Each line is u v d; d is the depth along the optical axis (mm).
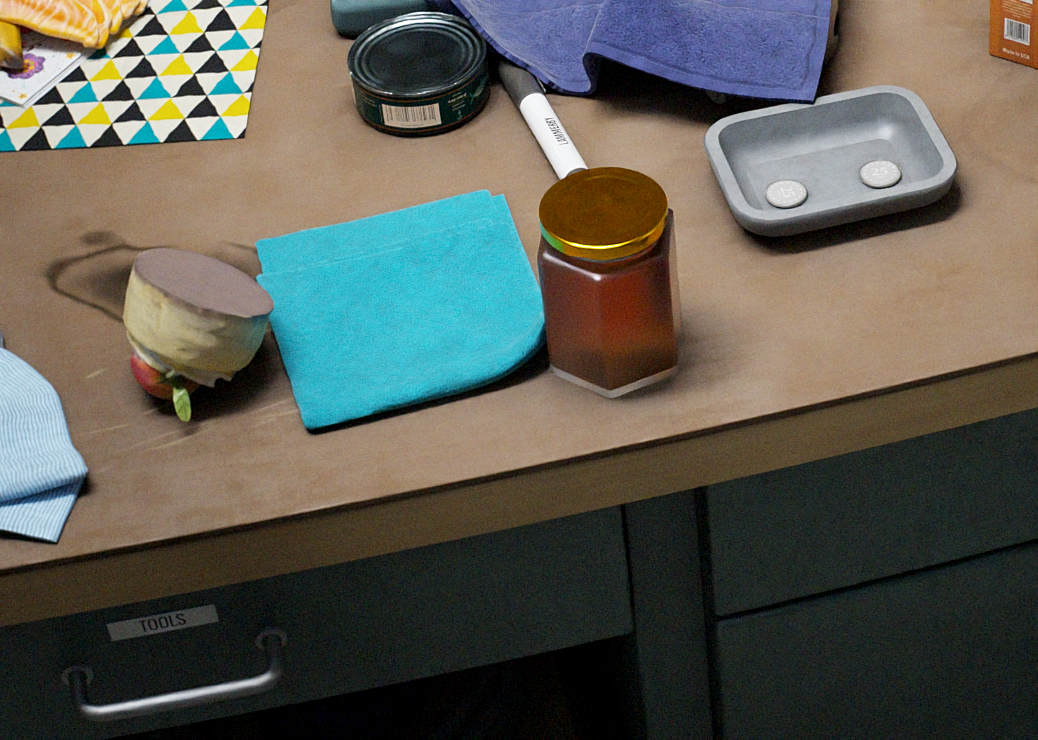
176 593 1224
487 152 1457
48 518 1208
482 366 1283
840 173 1423
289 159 1458
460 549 1289
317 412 1263
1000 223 1385
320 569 1270
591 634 1354
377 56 1491
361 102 1474
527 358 1287
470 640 1330
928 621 1428
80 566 1197
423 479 1234
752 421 1266
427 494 1235
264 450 1254
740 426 1269
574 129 1472
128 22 1581
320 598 1282
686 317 1330
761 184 1418
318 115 1493
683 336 1318
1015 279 1345
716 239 1384
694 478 1277
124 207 1425
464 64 1479
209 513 1216
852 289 1344
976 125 1460
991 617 1442
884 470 1345
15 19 1536
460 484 1235
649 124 1474
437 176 1440
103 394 1291
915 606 1416
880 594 1402
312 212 1416
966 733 1500
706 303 1339
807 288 1346
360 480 1234
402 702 1970
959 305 1329
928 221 1389
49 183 1446
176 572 1216
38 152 1471
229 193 1433
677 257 1372
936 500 1370
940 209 1397
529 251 1381
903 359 1296
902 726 1478
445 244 1376
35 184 1445
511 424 1266
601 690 2019
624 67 1522
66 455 1231
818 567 1374
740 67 1454
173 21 1579
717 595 1365
